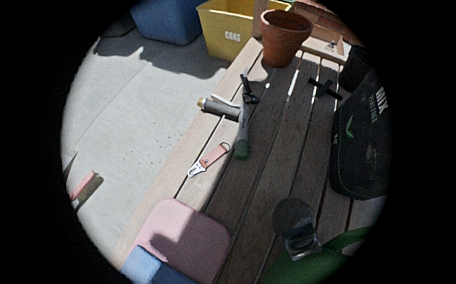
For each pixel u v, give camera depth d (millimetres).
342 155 284
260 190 316
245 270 252
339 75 445
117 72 861
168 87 779
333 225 280
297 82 452
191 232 259
